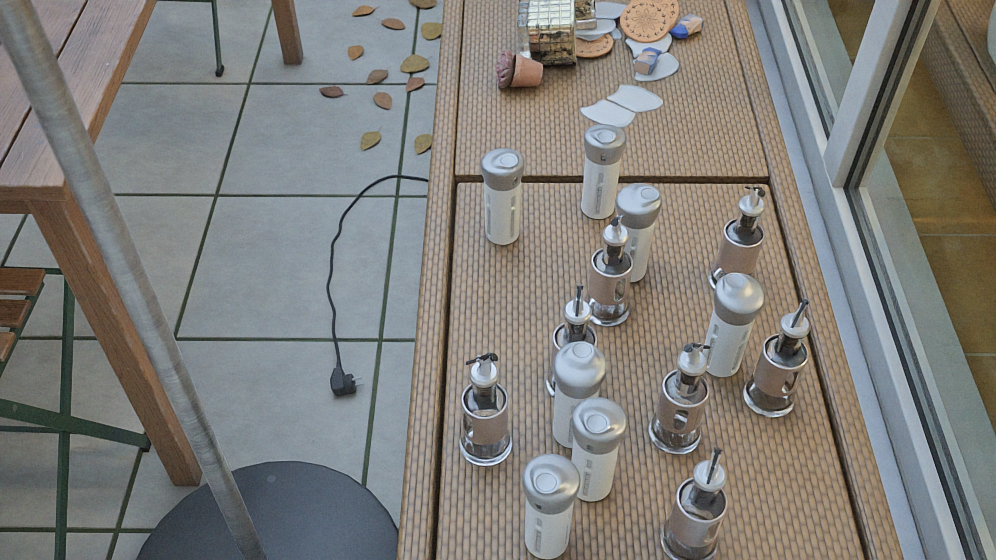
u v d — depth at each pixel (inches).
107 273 48.94
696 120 68.91
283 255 77.87
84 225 46.24
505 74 69.46
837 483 49.53
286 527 60.11
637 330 56.22
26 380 69.73
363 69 94.34
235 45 97.08
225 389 69.16
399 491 63.68
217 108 90.40
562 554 46.99
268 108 90.37
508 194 57.43
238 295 75.06
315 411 67.88
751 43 74.98
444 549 47.18
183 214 81.03
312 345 71.77
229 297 74.93
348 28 98.99
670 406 48.17
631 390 53.41
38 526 62.12
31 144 43.28
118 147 86.73
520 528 47.91
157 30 98.83
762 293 49.89
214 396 68.77
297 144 86.95
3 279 52.07
